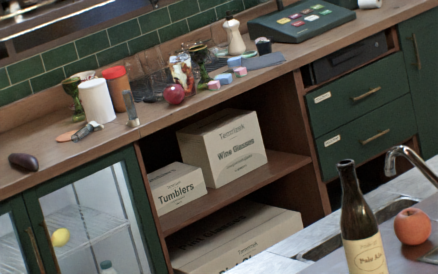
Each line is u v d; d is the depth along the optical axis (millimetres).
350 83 4360
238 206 4579
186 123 4602
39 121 4146
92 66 4325
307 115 4266
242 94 4522
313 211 4433
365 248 1739
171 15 4519
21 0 3977
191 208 4088
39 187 3600
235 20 4375
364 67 4407
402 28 4499
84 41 4293
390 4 4594
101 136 3749
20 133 4045
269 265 2441
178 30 4547
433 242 1914
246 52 4355
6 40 4095
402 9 4457
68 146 3729
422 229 1898
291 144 4383
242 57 4311
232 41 4377
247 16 4725
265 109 4434
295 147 4369
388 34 4516
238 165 4275
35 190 3592
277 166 4298
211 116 4376
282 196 4566
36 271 3625
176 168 4227
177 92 3864
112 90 3955
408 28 4519
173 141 4573
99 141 3697
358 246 1739
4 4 4077
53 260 3615
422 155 4652
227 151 4234
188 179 4142
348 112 4370
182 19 4553
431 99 4656
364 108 4420
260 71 4063
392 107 4512
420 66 4522
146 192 3872
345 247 1758
